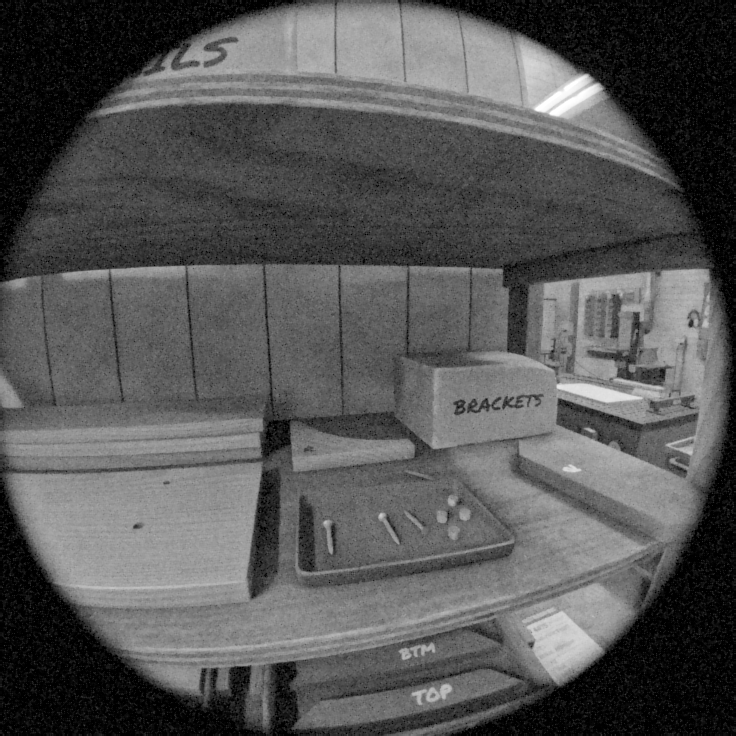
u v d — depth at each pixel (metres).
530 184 0.220
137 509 0.277
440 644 0.425
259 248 0.431
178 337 0.577
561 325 4.853
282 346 0.616
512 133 0.155
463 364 0.479
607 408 1.606
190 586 0.194
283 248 0.436
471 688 0.352
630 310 3.682
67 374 0.545
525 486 0.348
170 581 0.195
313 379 0.638
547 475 0.349
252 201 0.254
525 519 0.288
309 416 0.648
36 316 0.517
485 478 0.371
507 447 0.458
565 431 0.510
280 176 0.210
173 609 0.193
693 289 2.855
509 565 0.232
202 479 0.339
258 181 0.216
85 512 0.264
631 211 0.255
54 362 0.537
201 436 0.416
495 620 0.465
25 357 0.522
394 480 0.373
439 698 0.343
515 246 0.433
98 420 0.417
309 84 0.132
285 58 0.184
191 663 0.165
